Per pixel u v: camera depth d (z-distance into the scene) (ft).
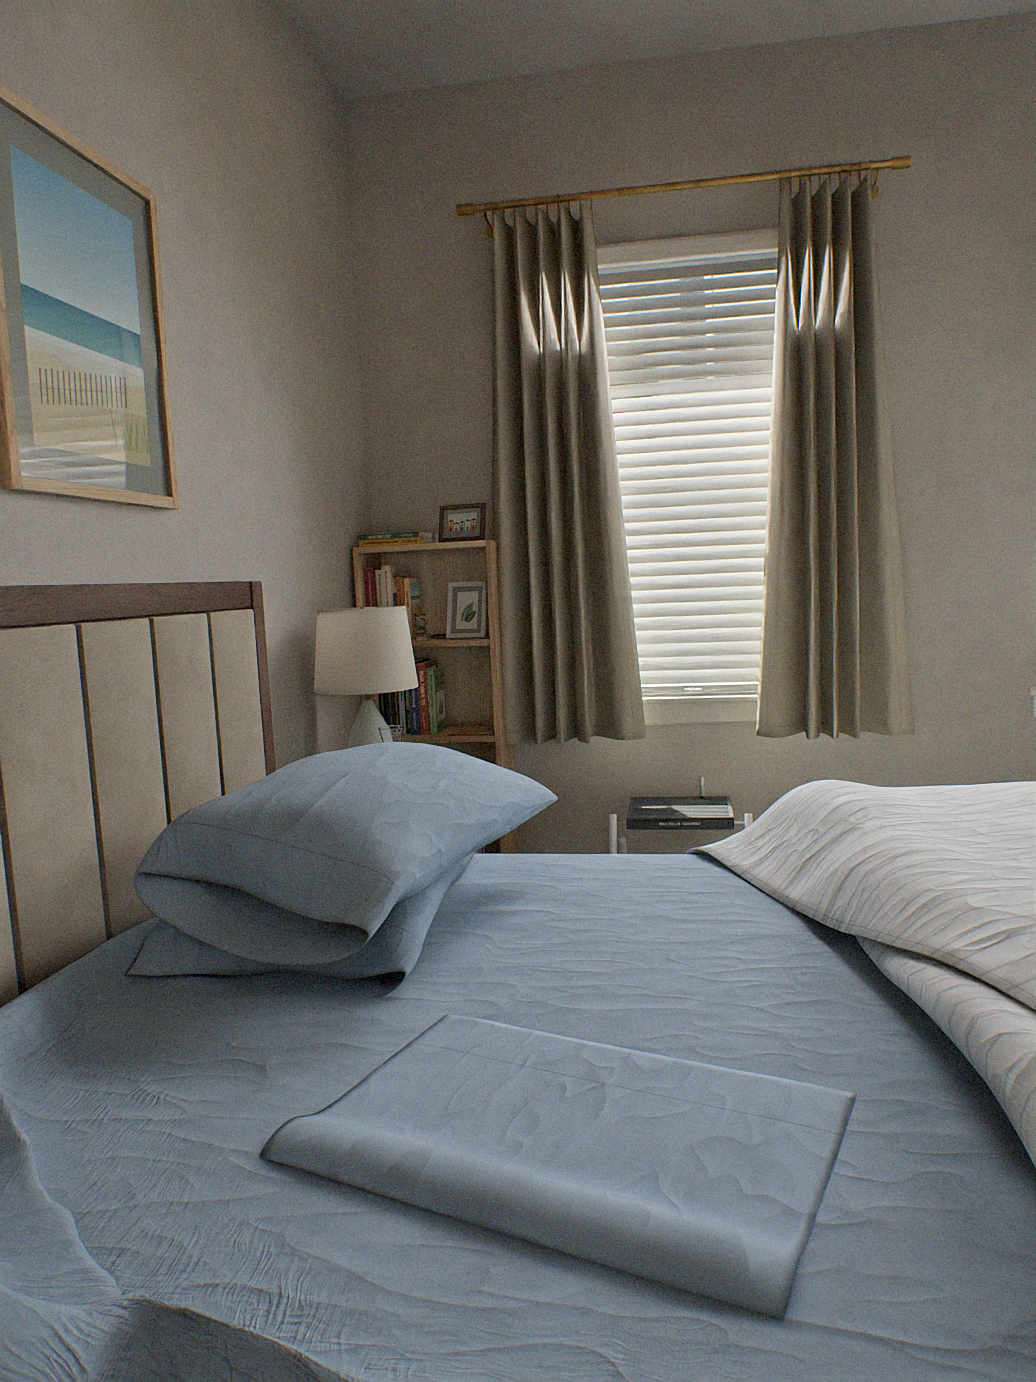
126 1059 3.998
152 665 5.660
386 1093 3.643
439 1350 2.387
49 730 4.667
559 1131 3.333
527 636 10.077
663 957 4.849
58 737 4.735
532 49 9.192
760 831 6.428
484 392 10.112
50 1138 3.417
